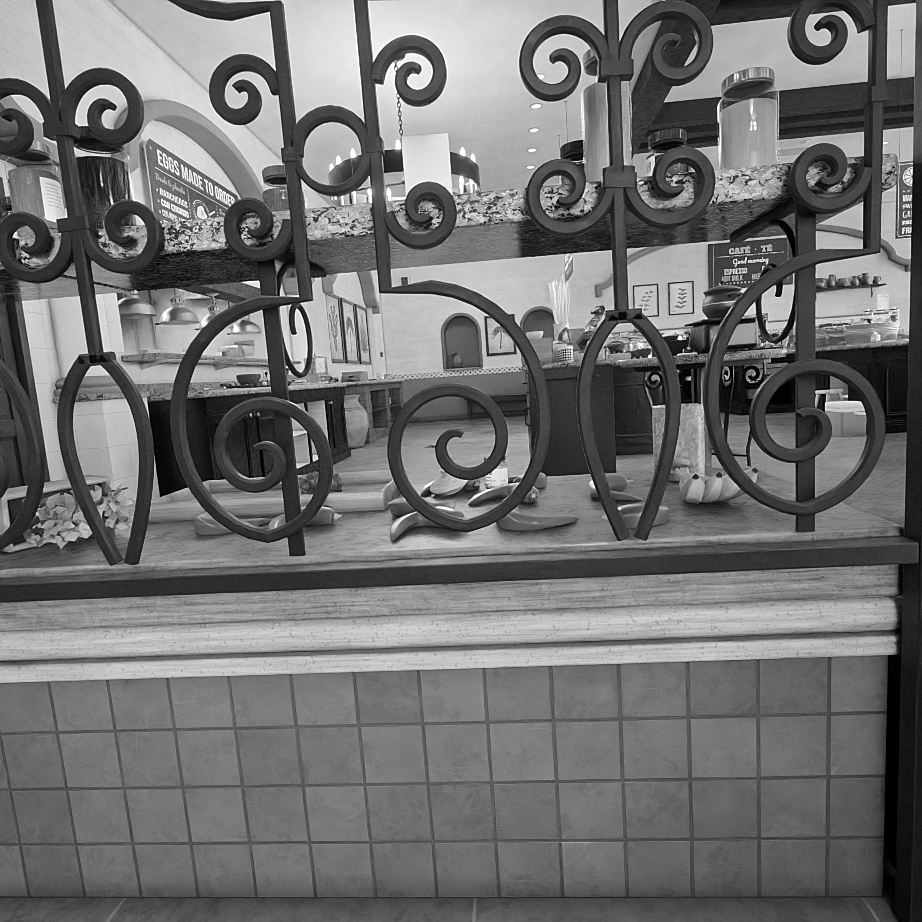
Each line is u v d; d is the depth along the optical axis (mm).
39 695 1069
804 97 7637
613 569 894
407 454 7541
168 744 1063
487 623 972
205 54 5084
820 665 960
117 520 1213
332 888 1077
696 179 855
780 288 946
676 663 976
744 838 1008
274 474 923
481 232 937
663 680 982
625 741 1000
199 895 1099
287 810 1063
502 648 980
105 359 918
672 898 1031
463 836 1045
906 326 12186
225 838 1079
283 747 1047
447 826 1044
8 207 1113
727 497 1095
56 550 1128
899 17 6134
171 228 918
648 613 953
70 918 1075
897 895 961
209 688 1043
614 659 962
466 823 1041
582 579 949
